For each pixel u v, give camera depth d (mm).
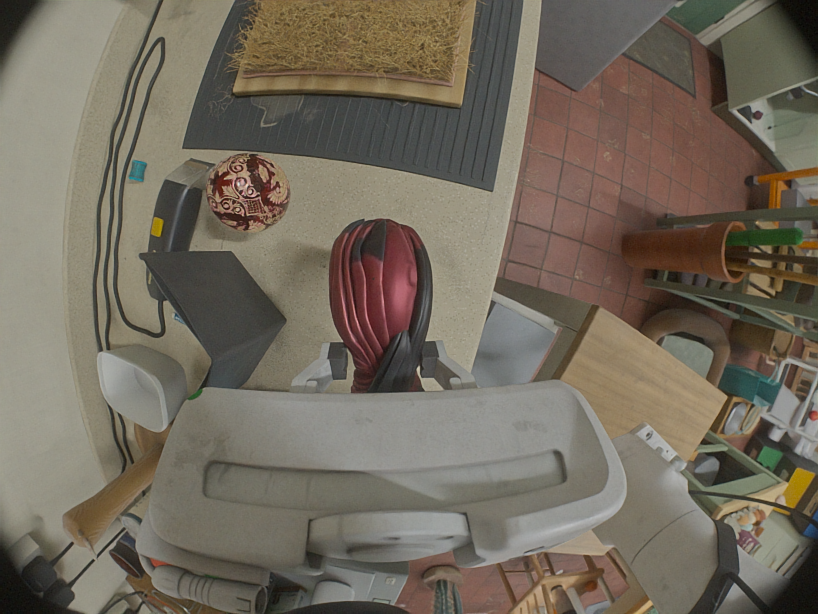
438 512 70
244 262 281
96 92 201
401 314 144
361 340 147
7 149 118
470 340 290
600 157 959
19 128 124
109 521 177
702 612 87
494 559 72
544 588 793
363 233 151
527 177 988
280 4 196
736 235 492
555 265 1042
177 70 239
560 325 881
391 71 224
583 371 292
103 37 174
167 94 244
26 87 110
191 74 241
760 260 525
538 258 1039
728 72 696
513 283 565
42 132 156
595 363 290
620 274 1040
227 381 212
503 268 1049
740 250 555
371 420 109
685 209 976
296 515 73
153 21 216
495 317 825
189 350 301
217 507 70
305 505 78
